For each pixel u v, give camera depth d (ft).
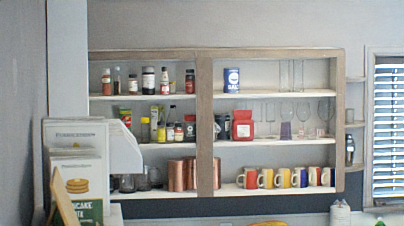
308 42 17.312
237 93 16.508
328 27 17.327
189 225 17.391
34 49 10.046
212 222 17.437
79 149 8.797
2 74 6.351
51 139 8.991
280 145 16.545
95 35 16.838
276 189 16.668
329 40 17.355
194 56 16.137
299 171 16.773
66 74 12.771
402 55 17.548
